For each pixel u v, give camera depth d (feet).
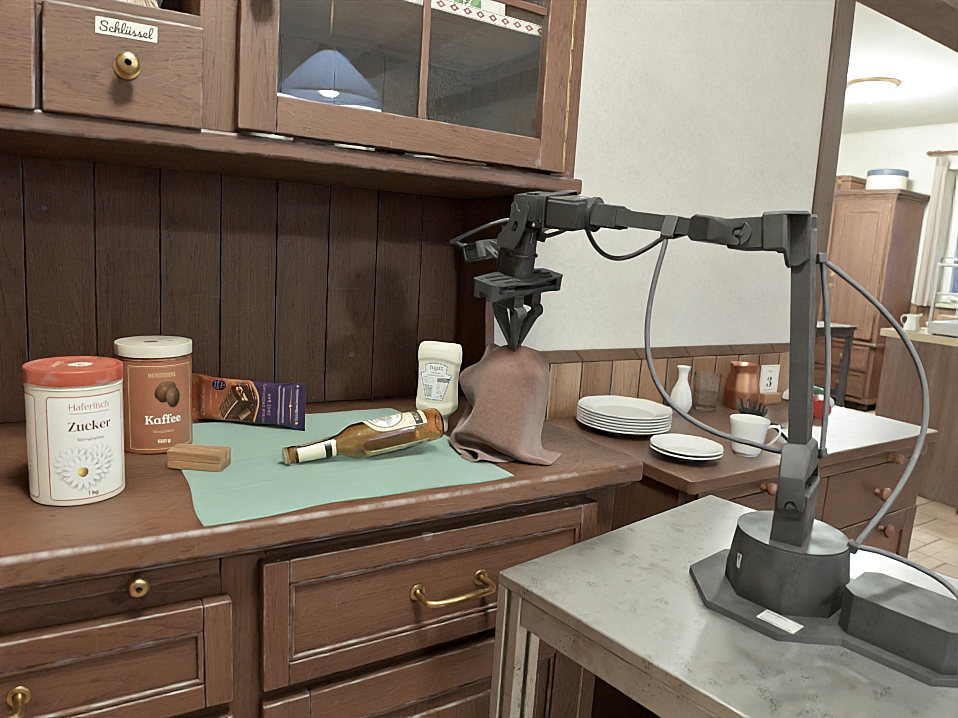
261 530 2.340
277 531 2.371
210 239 3.621
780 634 2.235
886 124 19.144
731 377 5.883
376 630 2.730
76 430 2.309
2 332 3.183
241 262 3.727
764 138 5.995
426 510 2.687
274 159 2.751
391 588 2.735
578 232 5.048
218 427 3.425
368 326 4.190
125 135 2.408
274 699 2.547
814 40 6.159
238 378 3.821
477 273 4.285
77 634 2.110
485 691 3.089
